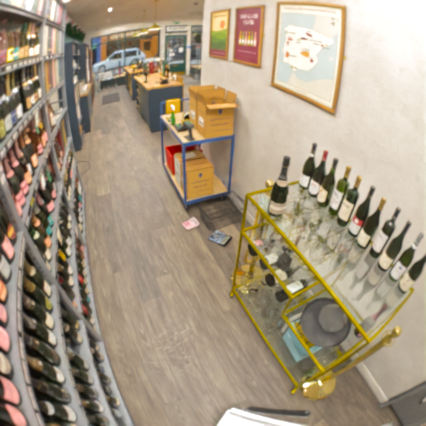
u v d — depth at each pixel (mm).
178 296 2019
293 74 1484
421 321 896
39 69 1081
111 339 1641
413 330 951
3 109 626
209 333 1777
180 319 1856
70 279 1425
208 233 2592
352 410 1130
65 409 493
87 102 4234
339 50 1035
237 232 2621
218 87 2443
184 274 2196
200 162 2659
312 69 1306
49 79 1397
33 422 237
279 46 1478
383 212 1160
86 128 4589
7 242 627
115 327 1730
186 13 6086
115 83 8380
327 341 1191
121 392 1303
